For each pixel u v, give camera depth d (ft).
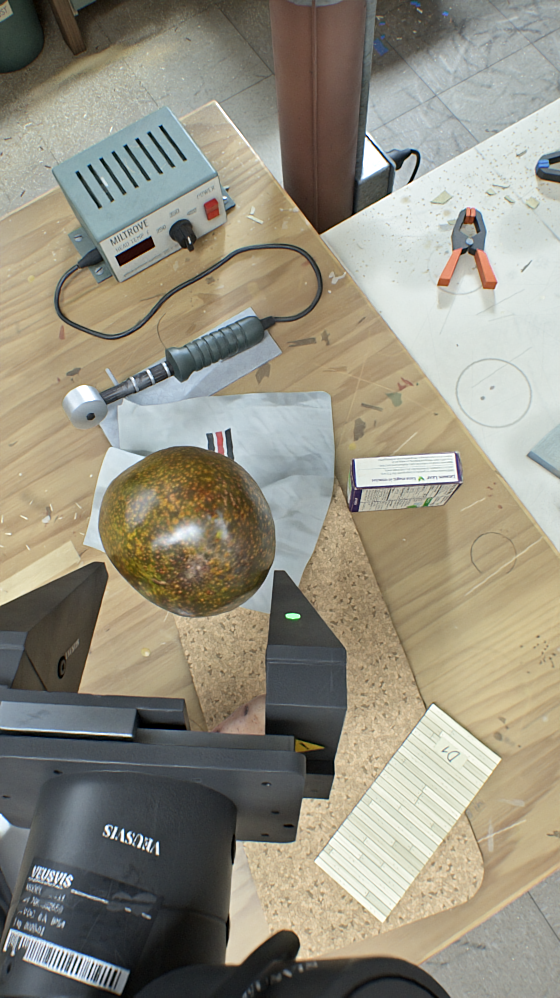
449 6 5.707
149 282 2.170
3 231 2.259
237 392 2.050
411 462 1.711
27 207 2.278
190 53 5.753
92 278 2.188
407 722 1.760
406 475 1.703
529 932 3.896
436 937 1.641
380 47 5.637
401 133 5.394
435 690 1.791
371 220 2.252
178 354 1.925
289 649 0.677
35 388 2.099
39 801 0.633
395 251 2.215
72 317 2.155
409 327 2.141
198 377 2.061
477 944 3.898
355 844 1.680
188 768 0.592
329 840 1.692
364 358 2.052
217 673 1.824
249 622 1.854
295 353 2.071
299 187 2.560
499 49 5.554
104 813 0.580
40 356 2.127
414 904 1.649
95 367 2.104
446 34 5.629
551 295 2.138
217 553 0.836
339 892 1.667
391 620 1.846
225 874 0.612
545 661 1.792
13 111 5.716
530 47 5.540
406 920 1.641
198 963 0.541
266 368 2.064
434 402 2.001
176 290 2.141
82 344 2.128
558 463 1.991
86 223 1.965
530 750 1.738
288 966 0.402
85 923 0.523
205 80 5.664
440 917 1.652
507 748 1.742
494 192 2.247
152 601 0.896
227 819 0.639
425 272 2.188
